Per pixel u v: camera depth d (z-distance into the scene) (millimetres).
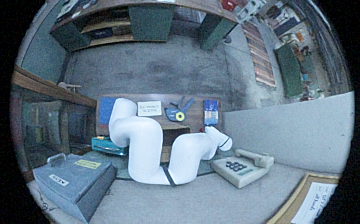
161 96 799
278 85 2575
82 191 118
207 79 1897
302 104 260
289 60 2125
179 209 212
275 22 3991
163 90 1693
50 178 75
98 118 667
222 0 1066
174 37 1836
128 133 227
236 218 145
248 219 126
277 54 2629
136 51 1642
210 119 849
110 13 1075
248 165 362
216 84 1932
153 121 247
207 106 853
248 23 2616
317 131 169
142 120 234
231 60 2101
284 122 360
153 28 1331
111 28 1346
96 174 216
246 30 2478
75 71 1312
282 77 2751
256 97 2185
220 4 1089
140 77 1625
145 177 219
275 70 2633
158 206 220
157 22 1214
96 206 141
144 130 226
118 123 236
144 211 190
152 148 231
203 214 186
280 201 130
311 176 115
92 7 629
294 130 298
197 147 263
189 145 258
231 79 2036
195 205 227
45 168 88
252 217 127
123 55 1581
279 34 3137
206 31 1632
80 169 205
